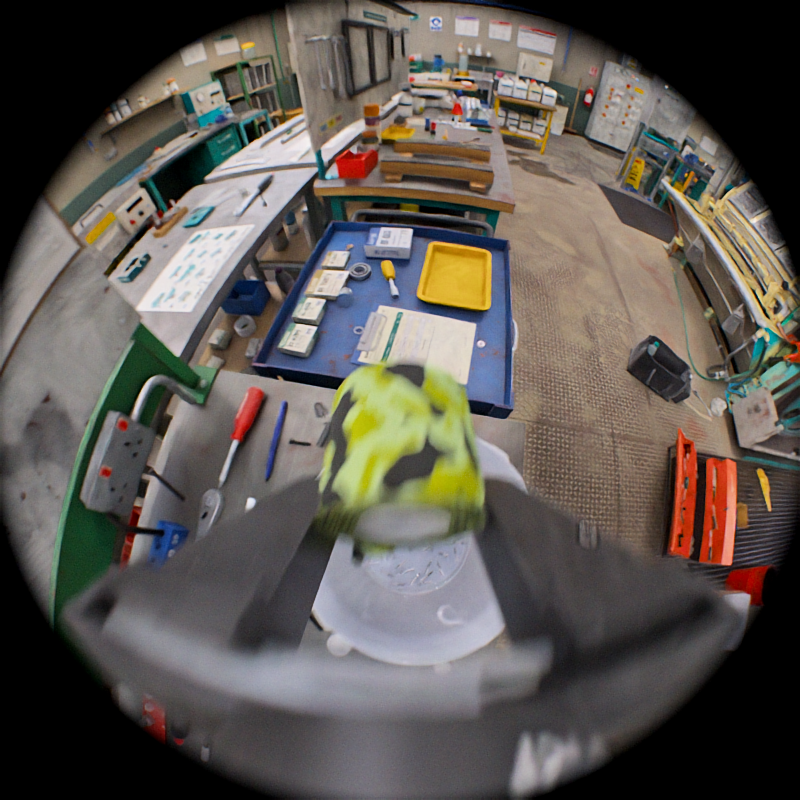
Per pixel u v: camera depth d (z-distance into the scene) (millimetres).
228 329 1380
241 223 751
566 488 1235
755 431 1036
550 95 2207
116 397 318
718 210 1111
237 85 1952
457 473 78
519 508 88
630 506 1173
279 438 461
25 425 160
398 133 1081
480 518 86
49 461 194
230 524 76
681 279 1939
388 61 931
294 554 66
